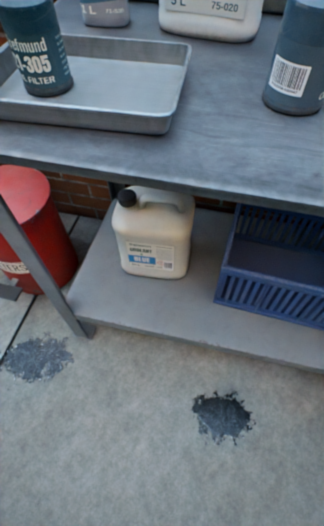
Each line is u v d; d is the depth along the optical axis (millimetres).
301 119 461
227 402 1039
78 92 490
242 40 595
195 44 599
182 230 842
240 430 993
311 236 1029
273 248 1117
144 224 848
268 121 458
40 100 477
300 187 380
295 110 456
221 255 1107
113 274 1059
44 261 1111
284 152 418
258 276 804
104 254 1105
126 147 421
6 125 446
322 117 465
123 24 635
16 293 1105
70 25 644
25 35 411
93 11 615
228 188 378
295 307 988
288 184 383
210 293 1021
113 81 510
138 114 397
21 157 408
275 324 963
